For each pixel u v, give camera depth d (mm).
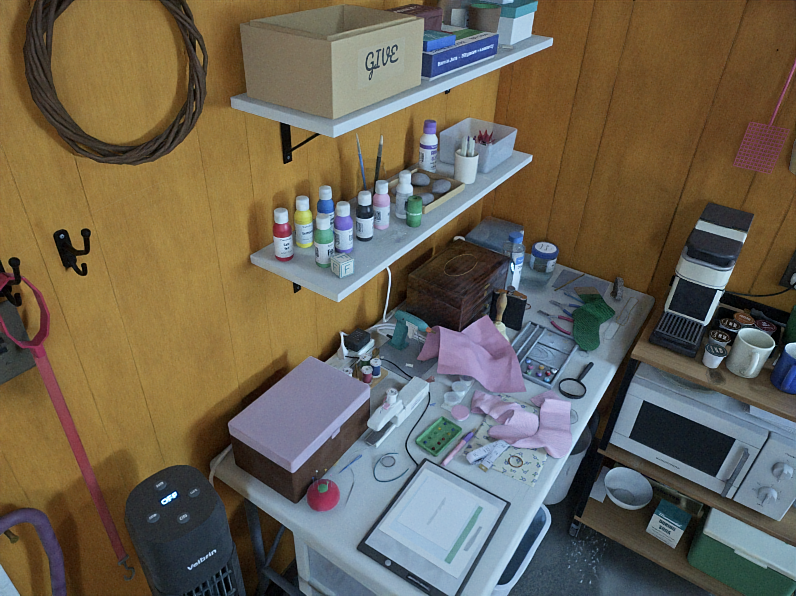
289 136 1091
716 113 1477
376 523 1107
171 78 851
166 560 875
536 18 1622
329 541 1081
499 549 1079
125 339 948
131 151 805
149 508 910
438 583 1016
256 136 1029
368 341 1497
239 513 1414
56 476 930
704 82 1461
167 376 1055
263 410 1173
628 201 1709
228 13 893
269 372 1312
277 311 1257
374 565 1045
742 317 1523
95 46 746
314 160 1183
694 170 1568
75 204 798
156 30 806
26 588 959
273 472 1128
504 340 1529
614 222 1762
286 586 1343
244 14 918
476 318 1599
